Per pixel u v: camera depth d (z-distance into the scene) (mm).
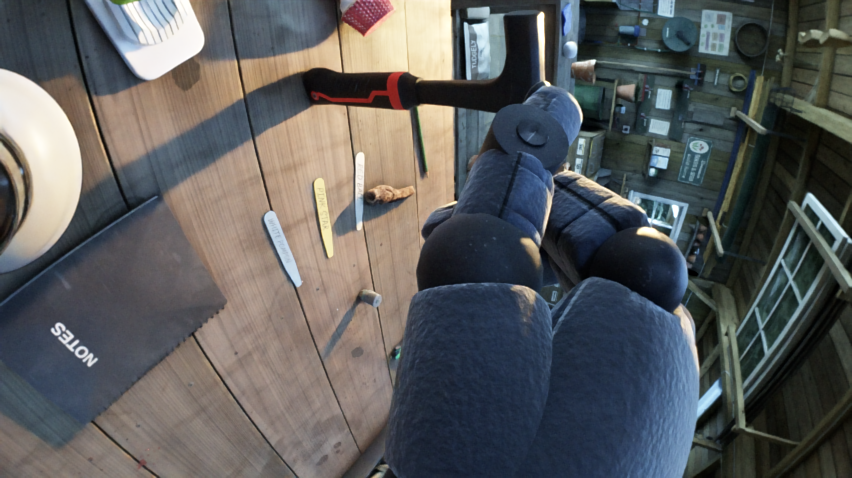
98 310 229
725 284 3413
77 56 184
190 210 305
